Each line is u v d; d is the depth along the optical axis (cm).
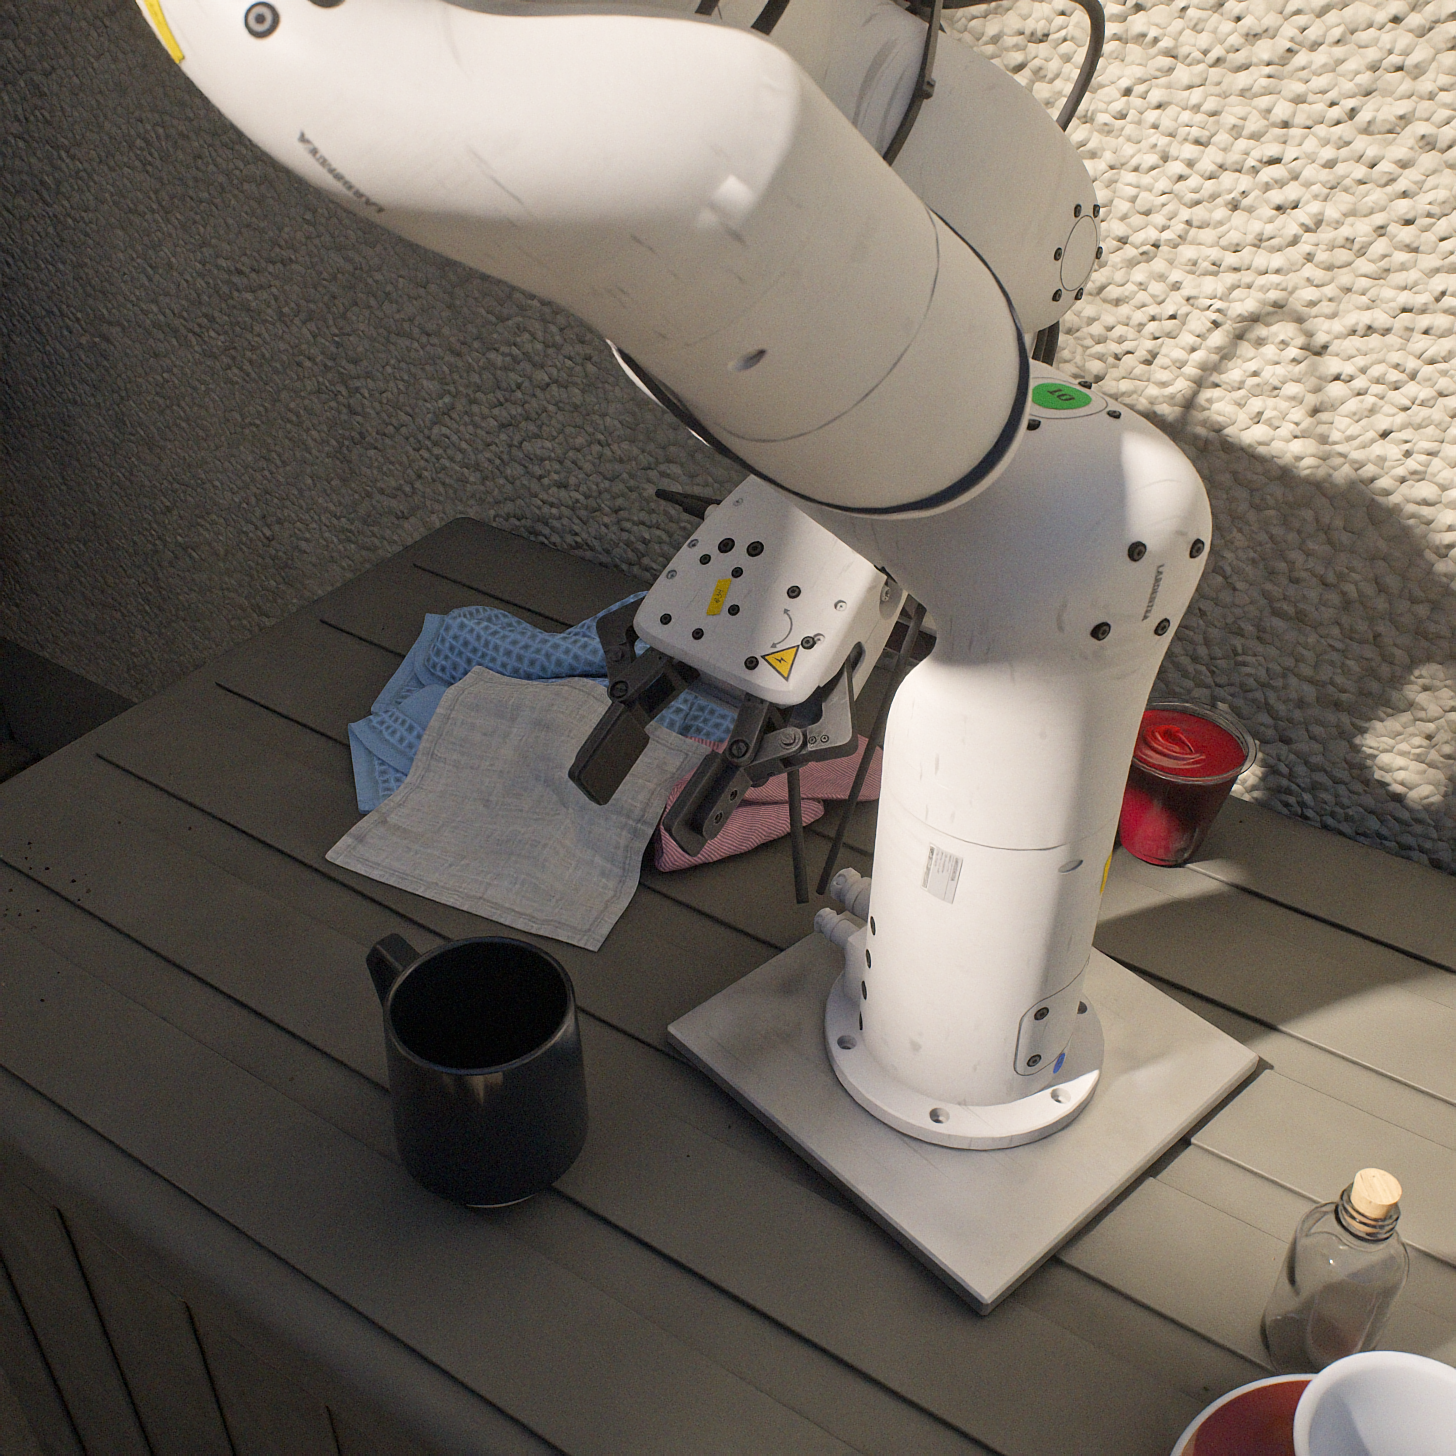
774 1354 59.3
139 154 118.6
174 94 113.1
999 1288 60.2
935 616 54.7
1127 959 76.5
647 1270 62.2
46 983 74.0
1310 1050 72.3
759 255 37.6
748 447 45.2
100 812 84.4
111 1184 65.2
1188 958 76.7
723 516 70.7
